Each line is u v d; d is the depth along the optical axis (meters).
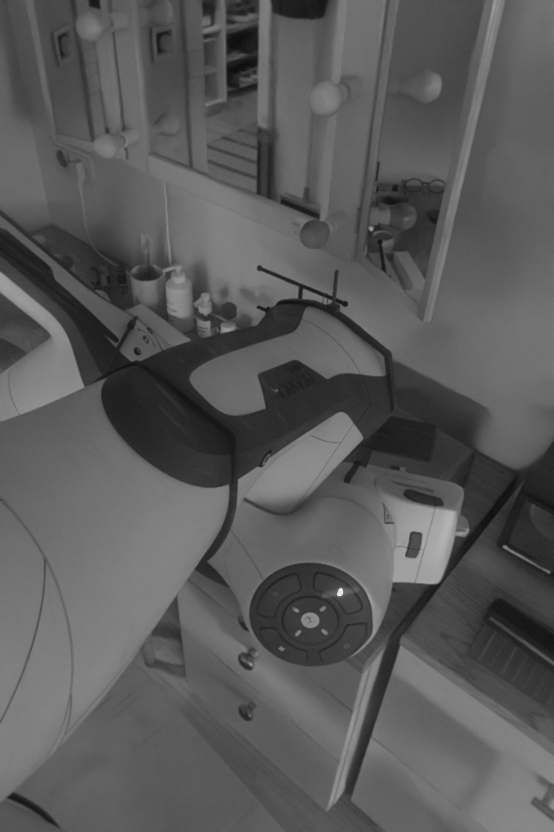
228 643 1.187
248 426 0.263
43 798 0.753
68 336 0.542
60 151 1.580
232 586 0.399
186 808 0.751
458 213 0.993
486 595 0.925
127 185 1.476
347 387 0.361
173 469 0.233
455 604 0.913
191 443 0.236
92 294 0.571
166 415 0.238
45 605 0.182
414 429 0.555
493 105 0.882
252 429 0.264
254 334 0.334
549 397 1.051
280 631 0.381
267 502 0.410
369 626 0.382
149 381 0.247
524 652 0.862
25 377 0.571
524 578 0.948
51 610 0.184
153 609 0.230
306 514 0.423
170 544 0.231
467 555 0.973
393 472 0.618
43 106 1.530
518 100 0.859
